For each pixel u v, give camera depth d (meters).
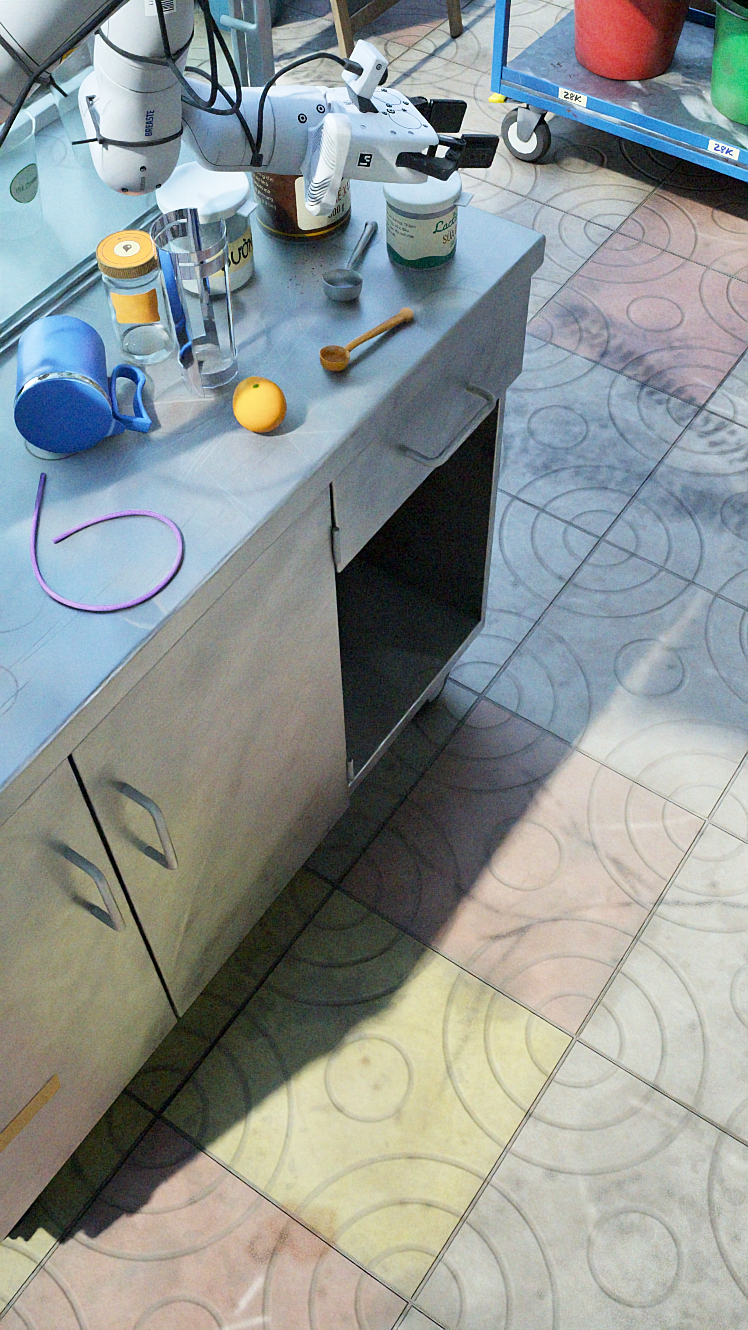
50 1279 1.519
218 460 1.149
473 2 3.291
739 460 2.303
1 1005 1.126
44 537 1.098
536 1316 1.489
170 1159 1.602
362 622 1.889
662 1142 1.606
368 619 1.892
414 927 1.783
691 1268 1.517
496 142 1.165
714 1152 1.597
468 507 1.709
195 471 1.142
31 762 0.970
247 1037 1.694
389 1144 1.610
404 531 1.837
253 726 1.310
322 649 1.369
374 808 1.895
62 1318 1.493
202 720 1.202
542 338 2.503
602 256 2.653
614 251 2.663
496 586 2.138
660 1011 1.707
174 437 1.167
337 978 1.741
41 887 1.088
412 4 3.288
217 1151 1.607
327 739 1.512
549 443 2.333
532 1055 1.675
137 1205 1.569
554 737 1.963
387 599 1.914
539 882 1.821
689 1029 1.691
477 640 2.073
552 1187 1.576
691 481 2.273
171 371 1.220
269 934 1.780
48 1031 1.235
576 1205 1.563
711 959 1.749
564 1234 1.543
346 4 2.806
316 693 1.414
